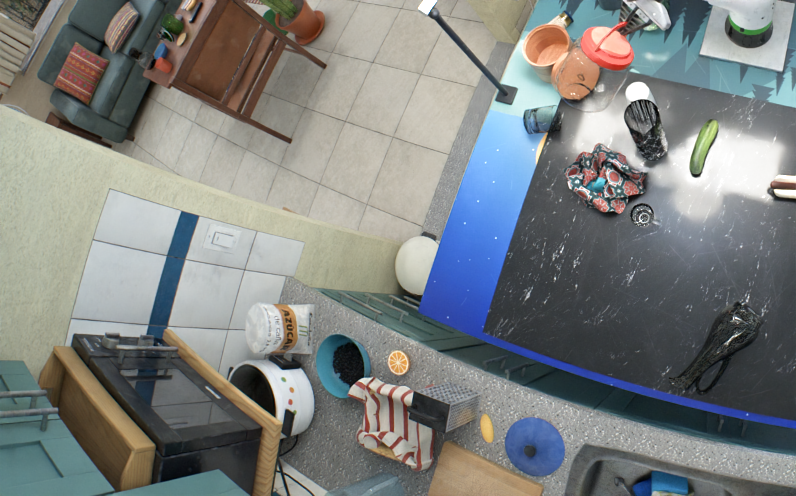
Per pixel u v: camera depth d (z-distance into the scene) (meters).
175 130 2.391
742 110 1.411
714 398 1.099
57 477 0.247
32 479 0.214
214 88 1.756
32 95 1.750
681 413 1.379
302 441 0.978
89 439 0.386
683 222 1.287
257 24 1.967
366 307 1.259
